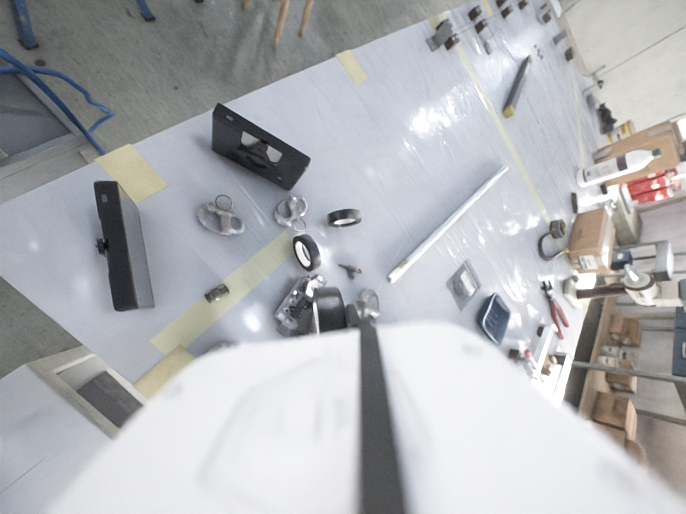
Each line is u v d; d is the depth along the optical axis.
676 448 1.965
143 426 0.054
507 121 0.832
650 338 2.639
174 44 1.052
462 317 0.605
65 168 0.477
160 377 0.313
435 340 0.071
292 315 0.351
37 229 0.274
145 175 0.328
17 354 0.743
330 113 0.484
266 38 1.265
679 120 2.566
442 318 0.571
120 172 0.316
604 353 2.344
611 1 1.639
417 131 0.602
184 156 0.354
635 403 2.328
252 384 0.061
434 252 0.582
